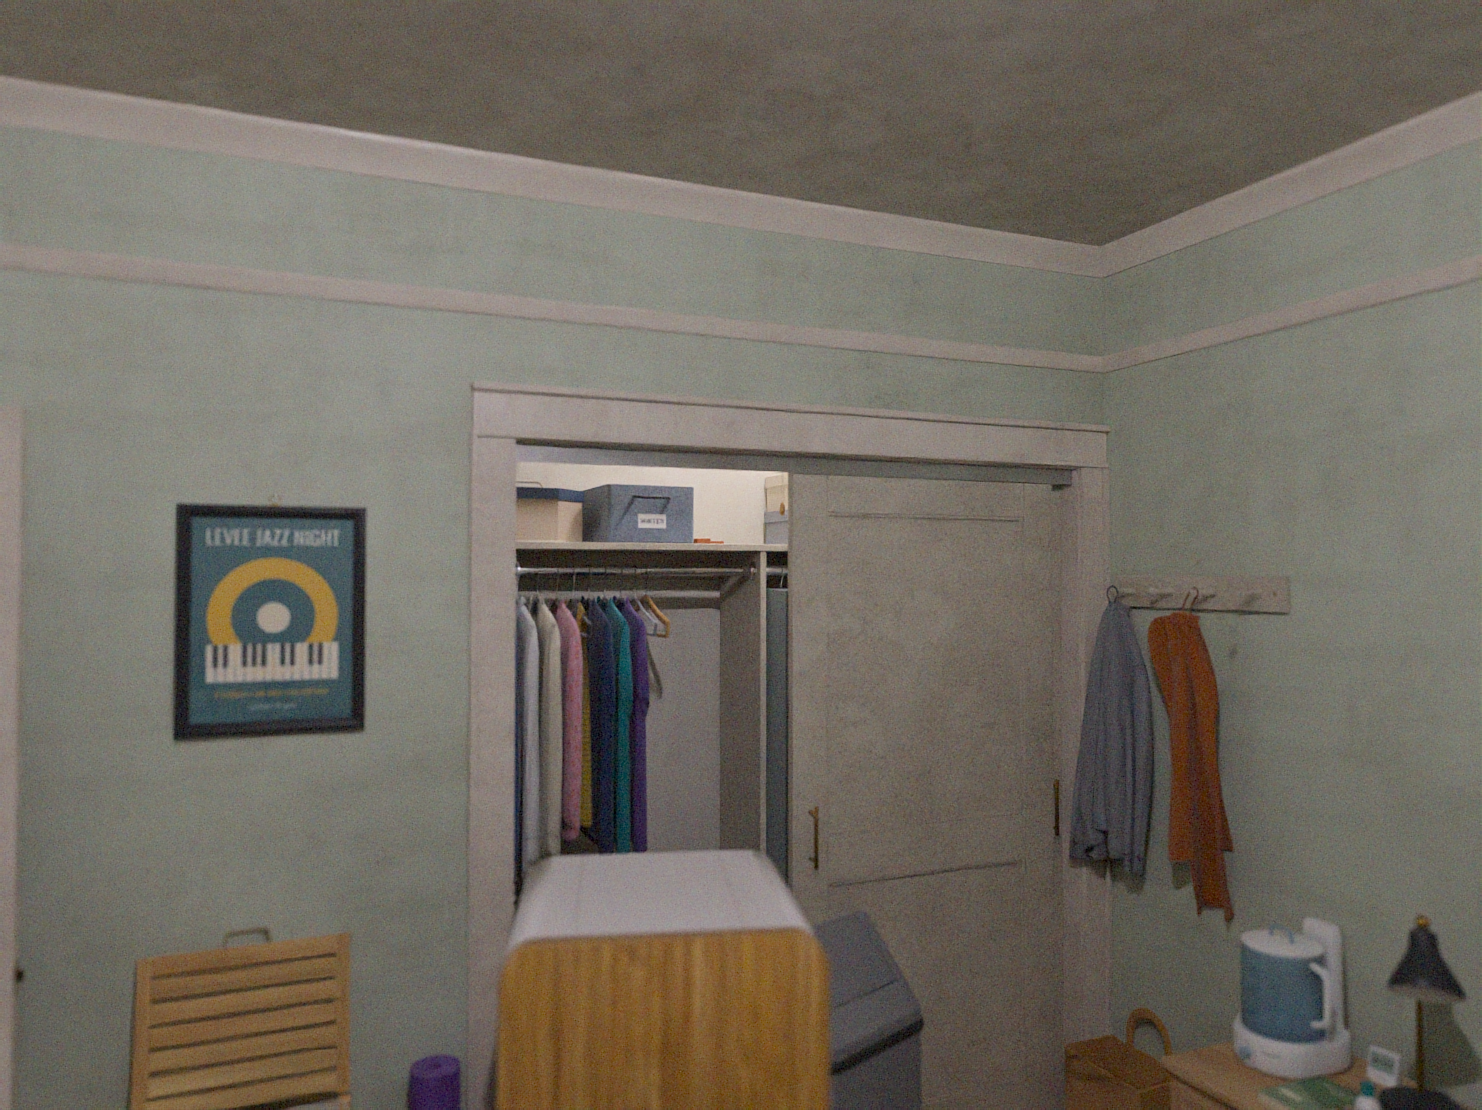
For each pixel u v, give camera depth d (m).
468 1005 2.428
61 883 2.144
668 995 1.726
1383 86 2.119
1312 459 2.556
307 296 2.340
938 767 3.024
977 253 3.039
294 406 2.333
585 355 2.595
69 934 2.147
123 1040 2.181
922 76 2.077
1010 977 3.107
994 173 2.582
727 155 2.471
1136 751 2.936
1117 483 3.169
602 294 2.615
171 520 2.234
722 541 3.379
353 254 2.388
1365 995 2.416
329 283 2.345
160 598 2.223
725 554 3.448
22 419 1.982
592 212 2.609
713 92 2.147
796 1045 1.752
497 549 2.484
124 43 1.950
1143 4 1.814
